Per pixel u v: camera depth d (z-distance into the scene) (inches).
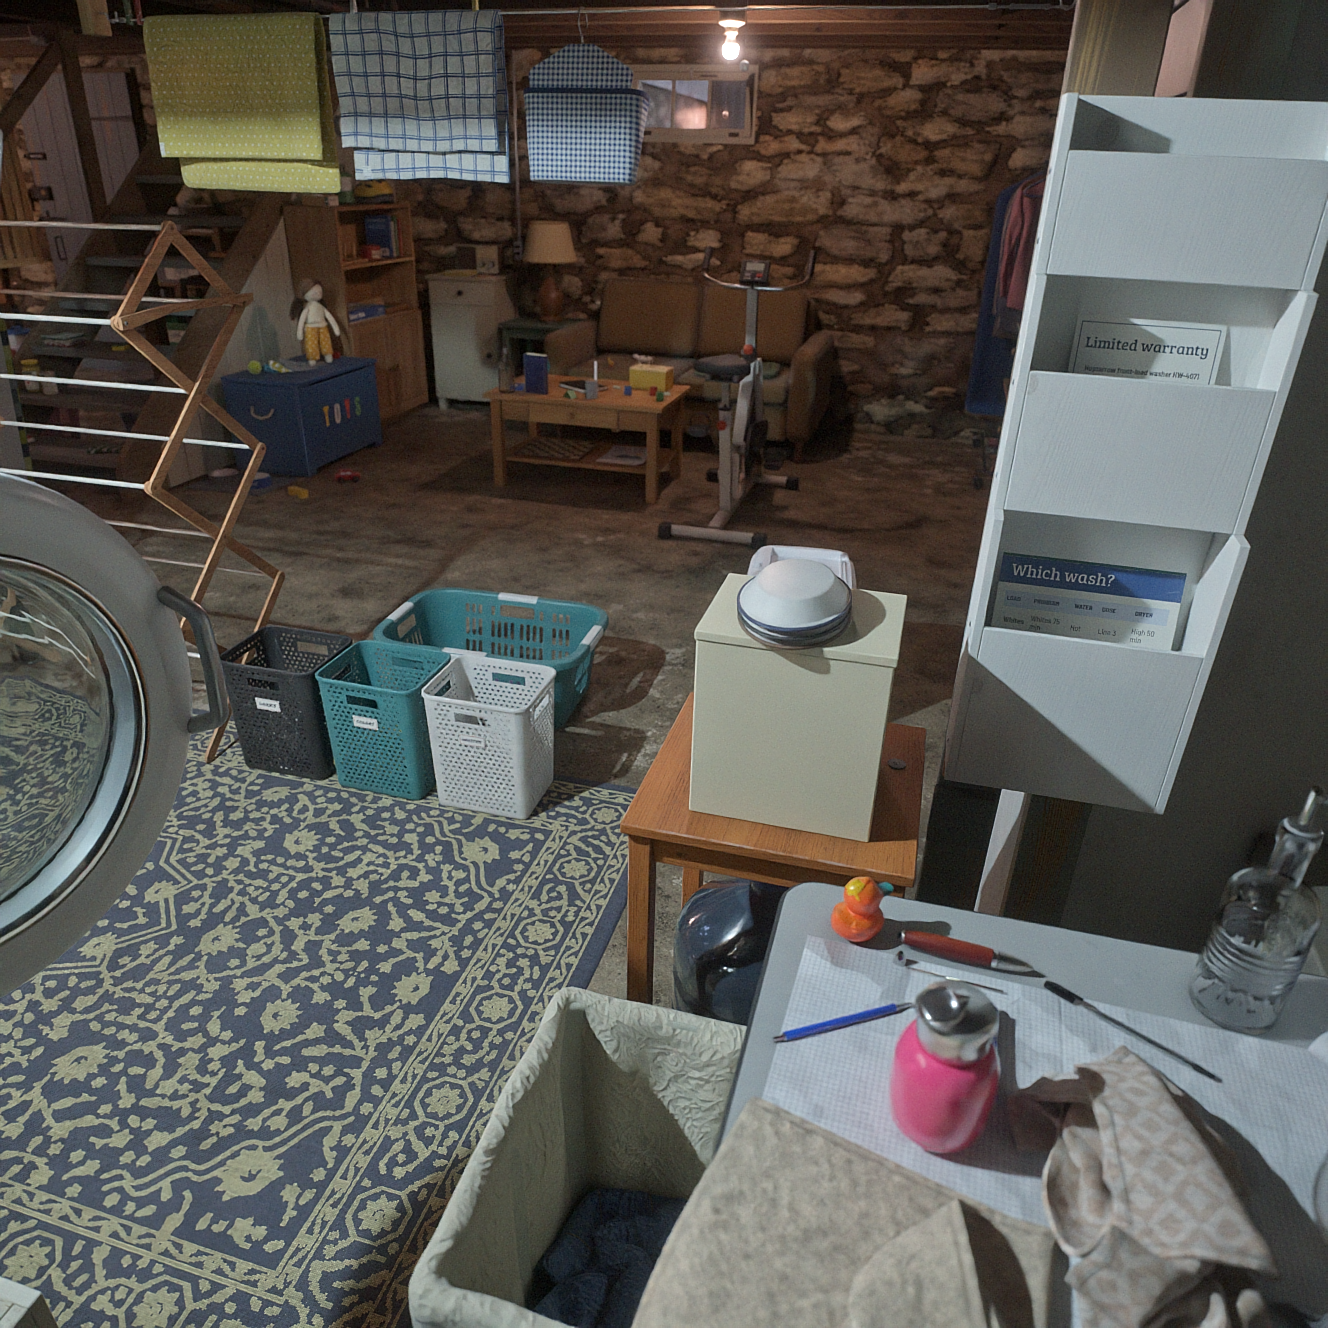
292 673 91.88
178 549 155.74
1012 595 48.52
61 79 250.41
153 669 42.51
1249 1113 30.53
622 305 226.15
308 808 93.95
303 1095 64.95
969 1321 23.41
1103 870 60.56
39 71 184.95
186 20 94.77
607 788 98.40
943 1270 24.36
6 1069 65.89
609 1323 37.75
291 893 82.97
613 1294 38.74
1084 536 46.82
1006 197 197.61
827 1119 30.08
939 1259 24.59
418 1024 70.71
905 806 48.00
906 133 207.57
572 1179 44.39
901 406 232.62
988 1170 28.61
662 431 233.78
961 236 213.78
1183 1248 24.64
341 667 95.80
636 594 143.90
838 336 229.32
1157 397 40.55
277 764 98.40
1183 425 40.78
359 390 205.06
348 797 95.77
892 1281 24.44
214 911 80.67
